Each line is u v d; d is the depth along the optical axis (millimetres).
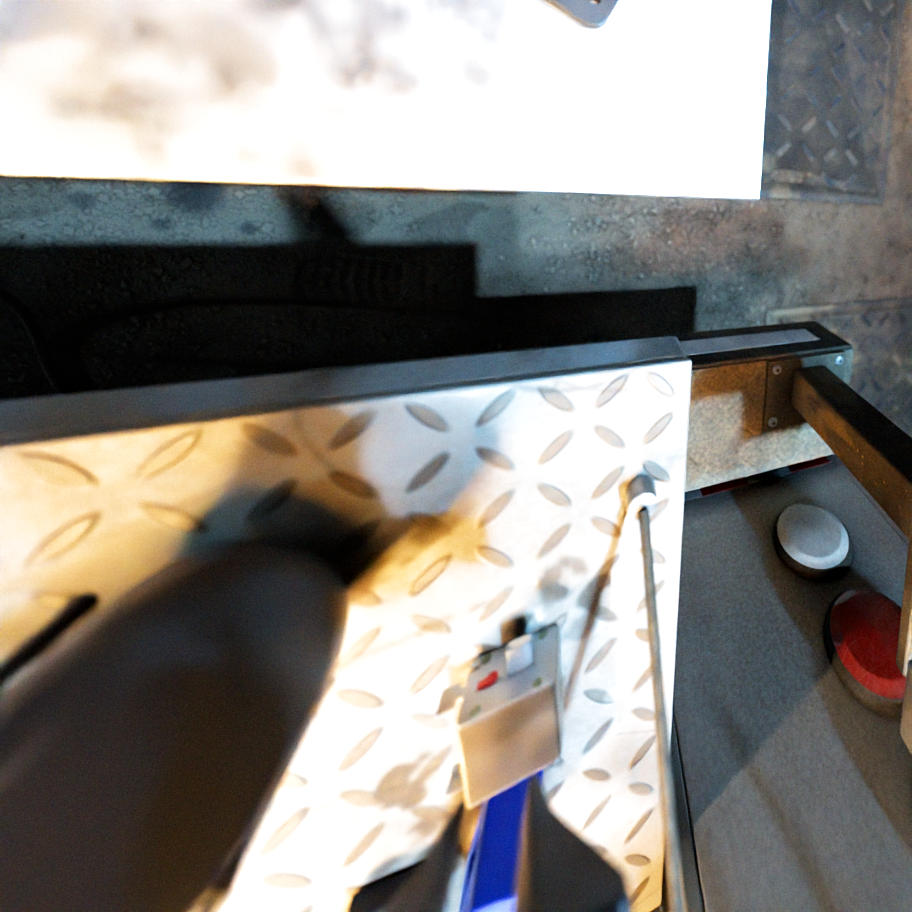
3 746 99
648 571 210
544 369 224
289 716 132
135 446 157
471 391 201
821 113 1239
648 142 254
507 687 202
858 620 426
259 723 126
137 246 712
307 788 192
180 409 170
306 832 193
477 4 211
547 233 973
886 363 1462
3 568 147
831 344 674
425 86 206
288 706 133
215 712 121
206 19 174
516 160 226
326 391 190
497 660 214
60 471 150
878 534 554
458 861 223
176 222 728
